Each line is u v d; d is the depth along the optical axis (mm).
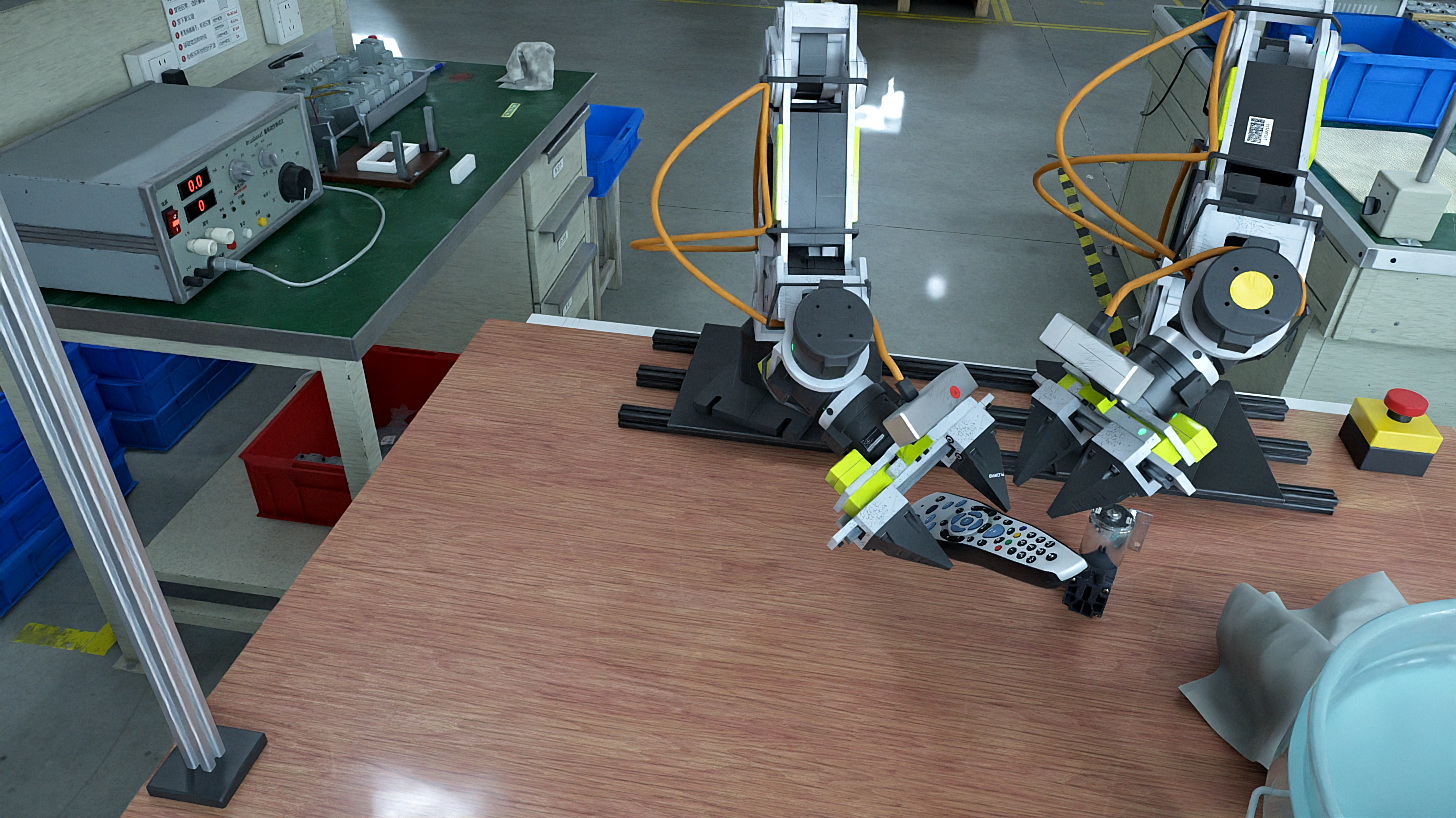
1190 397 737
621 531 980
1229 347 677
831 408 836
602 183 2472
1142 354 758
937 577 941
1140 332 1045
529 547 957
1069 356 735
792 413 1093
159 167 1269
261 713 790
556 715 797
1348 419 1136
